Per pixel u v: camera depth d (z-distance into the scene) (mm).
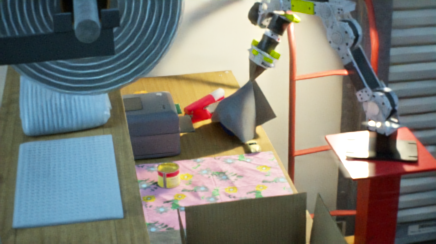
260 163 2364
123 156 1486
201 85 2913
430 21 3104
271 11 2427
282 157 3312
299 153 2972
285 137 3275
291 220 1583
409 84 3217
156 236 1935
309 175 3373
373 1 3003
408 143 2373
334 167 3380
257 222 1570
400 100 3245
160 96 2464
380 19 3040
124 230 1257
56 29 1063
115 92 1762
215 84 2919
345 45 2279
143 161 2390
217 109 2514
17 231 1256
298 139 3291
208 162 2373
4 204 1333
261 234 1581
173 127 2364
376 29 2854
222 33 3037
